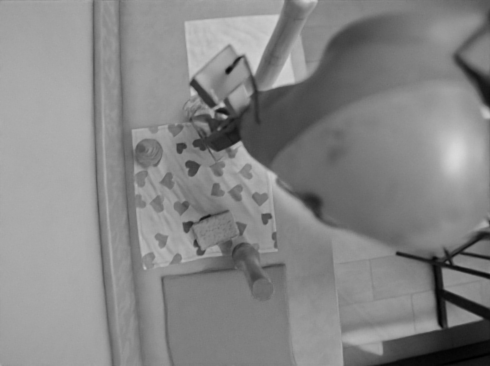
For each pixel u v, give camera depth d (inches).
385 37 4.47
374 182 4.18
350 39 5.09
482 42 3.80
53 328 9.84
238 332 18.35
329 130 4.84
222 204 19.45
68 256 11.69
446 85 3.77
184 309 18.43
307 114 5.44
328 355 18.39
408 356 52.31
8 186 8.44
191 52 20.70
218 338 18.28
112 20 18.92
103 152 15.78
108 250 15.16
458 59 4.00
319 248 19.25
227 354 18.16
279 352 18.18
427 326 53.04
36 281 9.28
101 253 15.27
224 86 9.60
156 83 20.40
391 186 3.98
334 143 4.75
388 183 4.01
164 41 20.80
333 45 5.66
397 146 3.89
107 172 15.95
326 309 18.76
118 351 14.53
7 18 8.80
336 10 60.78
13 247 8.35
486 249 55.11
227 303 18.57
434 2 61.83
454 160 3.50
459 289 54.02
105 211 15.40
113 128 17.69
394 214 4.04
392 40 4.38
